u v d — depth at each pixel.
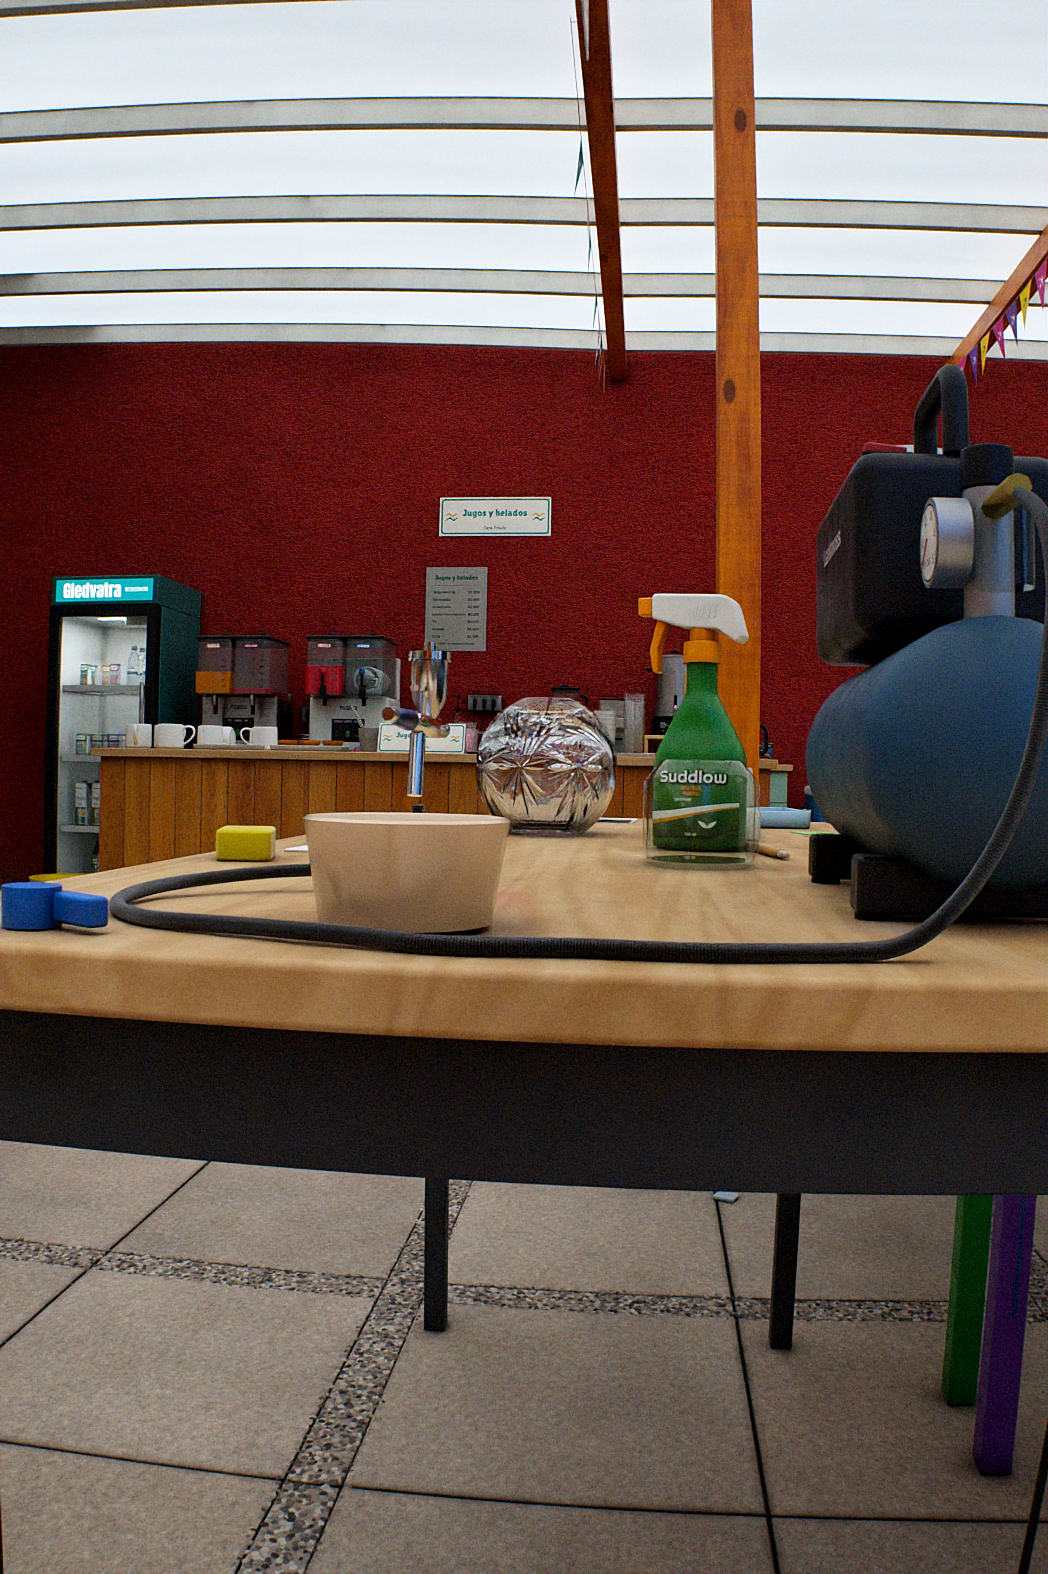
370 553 6.090
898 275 4.948
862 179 4.110
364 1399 1.441
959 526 0.487
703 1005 0.369
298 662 6.128
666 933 0.468
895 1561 1.107
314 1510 1.196
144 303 5.765
